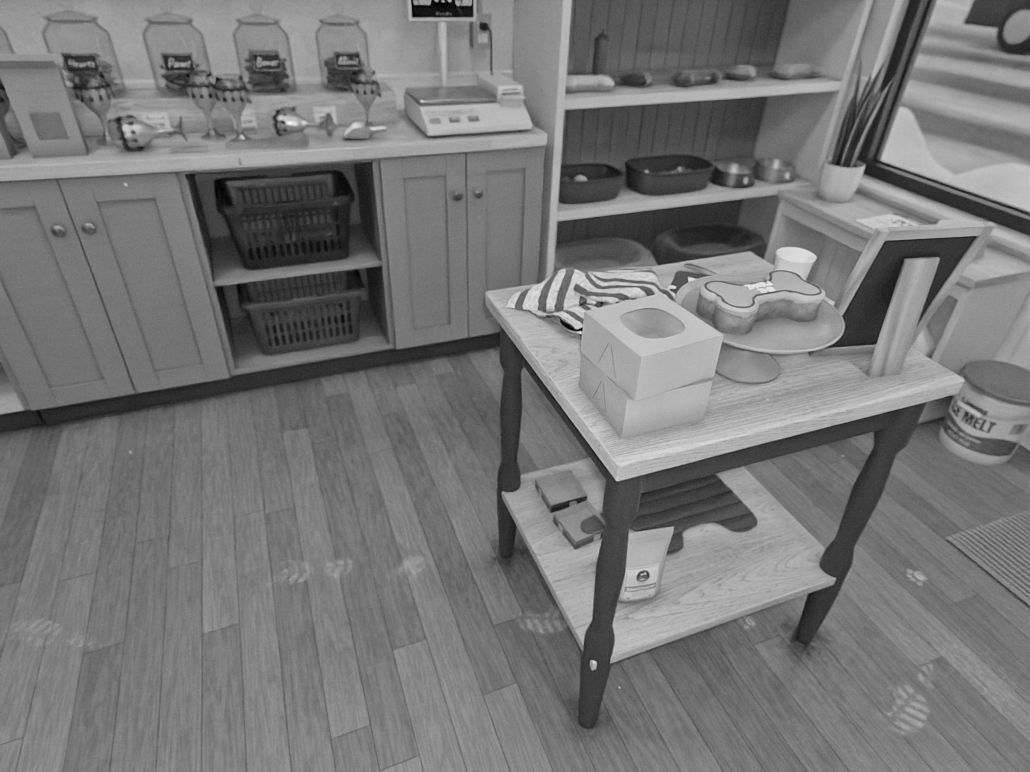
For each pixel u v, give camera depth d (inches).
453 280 98.08
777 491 83.26
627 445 40.35
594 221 121.32
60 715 57.99
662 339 39.10
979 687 62.83
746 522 64.18
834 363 48.88
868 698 61.38
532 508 65.18
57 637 63.96
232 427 90.19
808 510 80.73
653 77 105.62
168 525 75.60
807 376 47.33
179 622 65.46
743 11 110.62
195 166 77.34
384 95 90.81
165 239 81.04
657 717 59.05
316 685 60.48
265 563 71.53
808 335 43.57
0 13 78.50
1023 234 90.21
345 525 76.26
